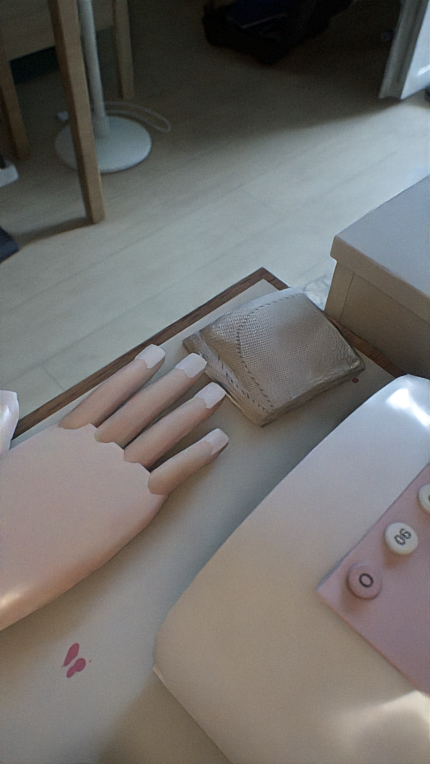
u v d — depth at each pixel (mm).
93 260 1556
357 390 385
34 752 261
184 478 326
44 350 1371
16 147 1765
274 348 389
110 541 295
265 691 220
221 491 339
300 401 376
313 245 1620
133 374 360
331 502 242
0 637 289
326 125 1984
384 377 392
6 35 1647
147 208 1692
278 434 363
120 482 311
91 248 1584
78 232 1621
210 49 2280
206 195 1737
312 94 2102
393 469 252
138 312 1451
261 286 439
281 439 361
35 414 367
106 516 298
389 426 267
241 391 374
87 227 1634
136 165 1814
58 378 1324
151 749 263
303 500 243
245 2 2175
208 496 337
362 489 245
